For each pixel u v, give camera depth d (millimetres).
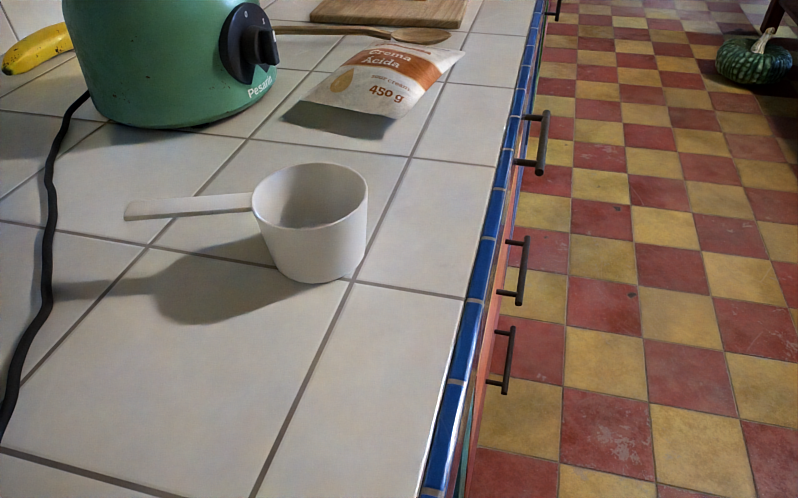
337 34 649
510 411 1269
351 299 332
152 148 476
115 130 502
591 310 1505
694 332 1436
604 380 1328
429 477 245
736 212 1825
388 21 694
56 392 284
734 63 2469
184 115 478
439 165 445
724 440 1199
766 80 2452
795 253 1662
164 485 245
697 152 2120
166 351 304
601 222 1800
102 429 267
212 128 501
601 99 2483
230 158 460
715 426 1226
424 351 301
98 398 281
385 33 642
